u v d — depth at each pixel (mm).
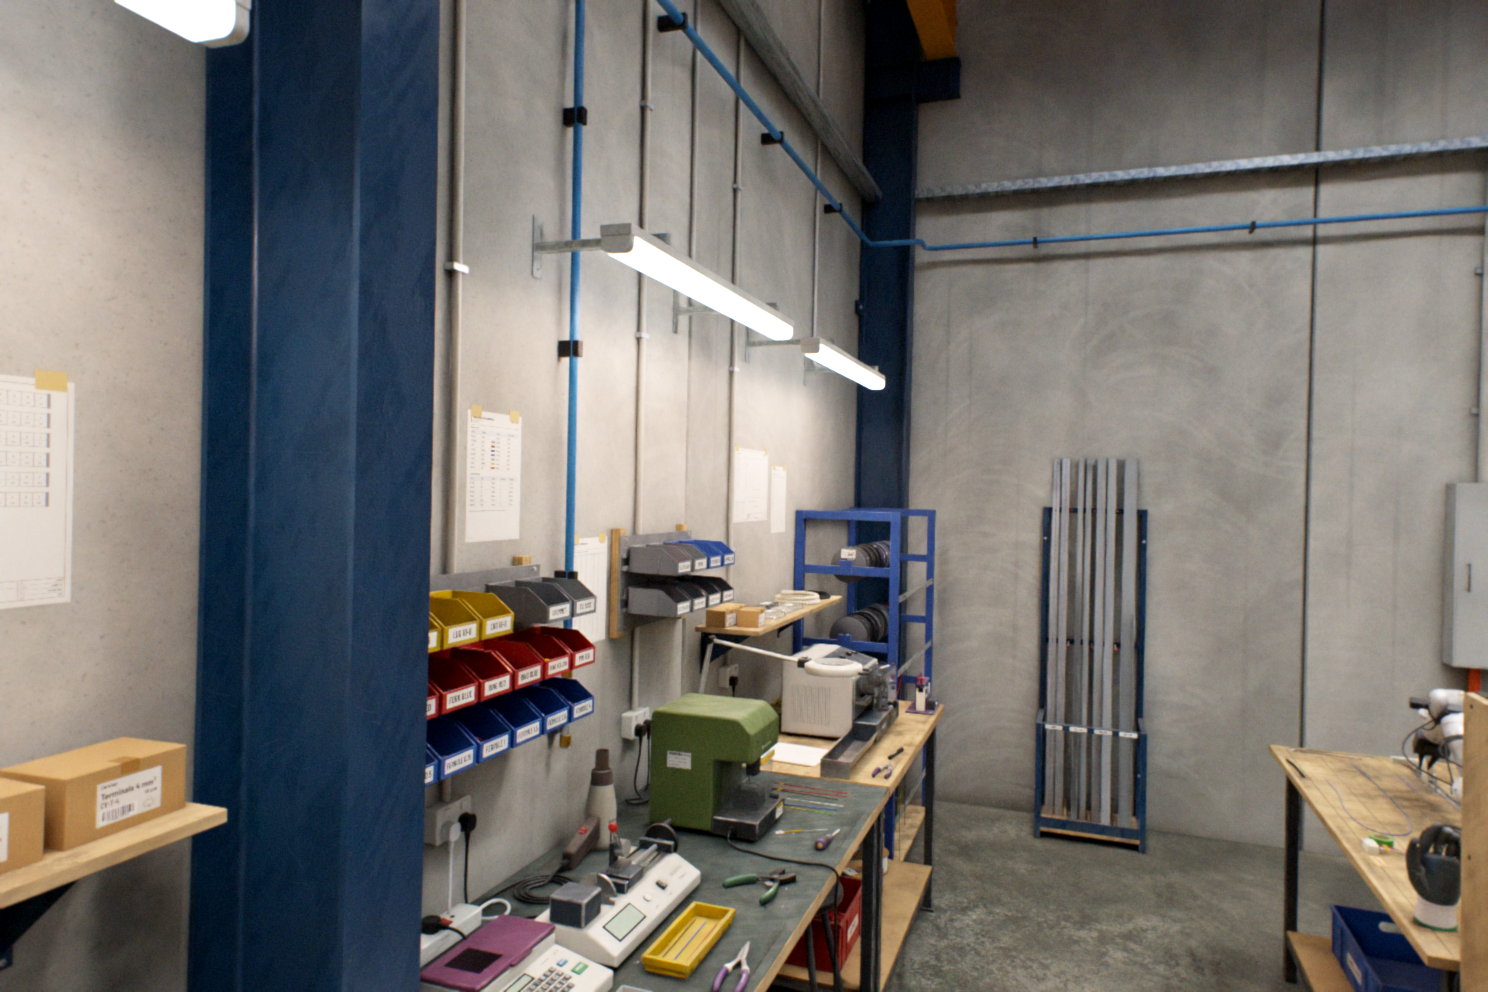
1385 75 4883
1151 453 5242
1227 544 5114
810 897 2181
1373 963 3391
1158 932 4012
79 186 1288
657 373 3009
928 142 5664
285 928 1508
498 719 1922
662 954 1893
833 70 4959
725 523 3612
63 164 1268
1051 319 5423
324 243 1487
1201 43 5169
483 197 2129
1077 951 3825
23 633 1233
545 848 2440
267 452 1525
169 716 1429
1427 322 4816
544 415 2386
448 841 1984
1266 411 5054
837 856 2427
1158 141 5238
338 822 1474
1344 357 4935
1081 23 5376
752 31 3610
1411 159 4843
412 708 1492
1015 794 5483
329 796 1480
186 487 1445
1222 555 5122
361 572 1380
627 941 1877
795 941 2026
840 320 5225
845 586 5477
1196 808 5163
